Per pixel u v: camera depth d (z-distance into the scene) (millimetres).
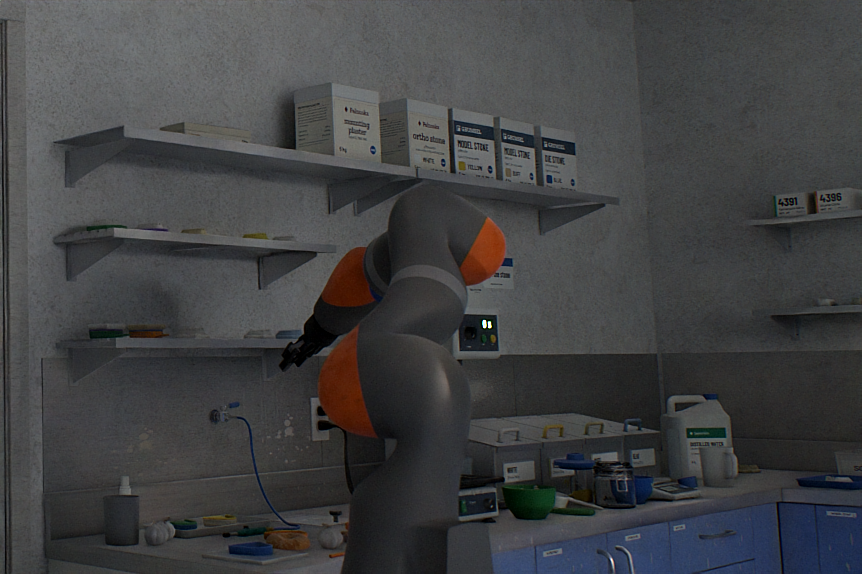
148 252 3136
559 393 4252
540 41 4422
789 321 4329
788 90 4427
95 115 3073
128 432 3027
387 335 2105
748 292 4483
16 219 2871
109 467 2979
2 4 2910
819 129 4342
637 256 4698
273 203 3449
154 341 2830
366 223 3697
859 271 4219
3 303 2846
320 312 2803
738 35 4569
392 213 2383
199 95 3310
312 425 3439
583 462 3447
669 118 4739
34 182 2932
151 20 3228
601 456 3751
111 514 2728
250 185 3398
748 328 4474
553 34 4483
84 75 3064
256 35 3477
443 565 1942
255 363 3331
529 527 2930
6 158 2885
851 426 4201
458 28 4107
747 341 4474
